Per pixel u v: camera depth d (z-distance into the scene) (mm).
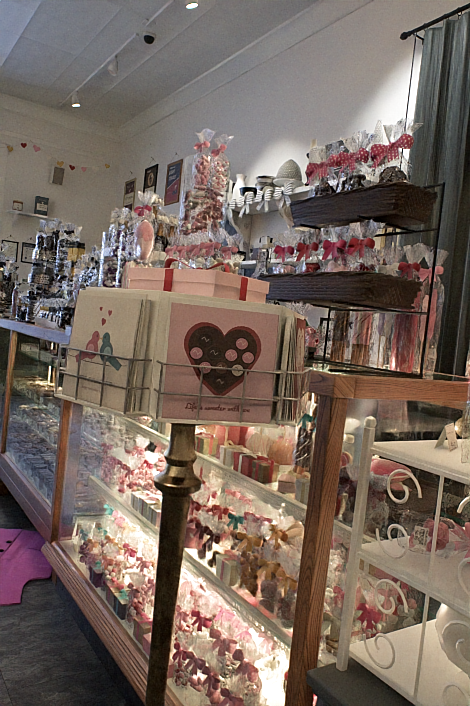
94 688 1671
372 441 911
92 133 7749
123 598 1703
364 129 4025
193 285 783
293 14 4582
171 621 872
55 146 7502
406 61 3744
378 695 872
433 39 3385
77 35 5332
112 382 716
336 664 932
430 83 3398
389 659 911
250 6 4540
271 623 1257
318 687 893
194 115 6205
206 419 702
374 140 3712
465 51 3197
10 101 7105
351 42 4197
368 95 4014
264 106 5089
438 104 3309
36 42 5561
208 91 5945
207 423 695
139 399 710
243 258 4967
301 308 4473
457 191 3226
